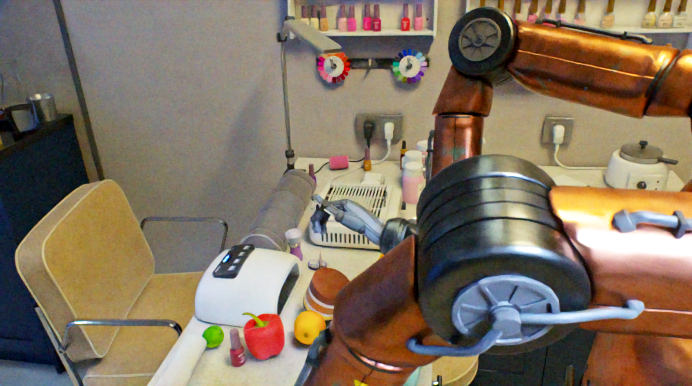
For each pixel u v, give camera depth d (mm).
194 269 2344
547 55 717
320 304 1105
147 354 1528
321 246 1436
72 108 2098
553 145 1826
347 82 1856
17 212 1852
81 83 2044
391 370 377
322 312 1116
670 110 647
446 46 1747
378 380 393
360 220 833
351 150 1965
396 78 1820
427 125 1872
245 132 2010
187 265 2341
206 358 1080
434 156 802
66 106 2099
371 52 1797
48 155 1984
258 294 1137
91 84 2038
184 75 1954
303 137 1976
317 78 1869
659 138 1756
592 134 1788
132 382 1470
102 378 1474
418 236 345
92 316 1457
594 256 297
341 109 1903
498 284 291
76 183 2143
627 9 1599
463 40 763
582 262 302
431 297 308
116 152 2151
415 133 1893
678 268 294
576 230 300
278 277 1169
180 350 1034
